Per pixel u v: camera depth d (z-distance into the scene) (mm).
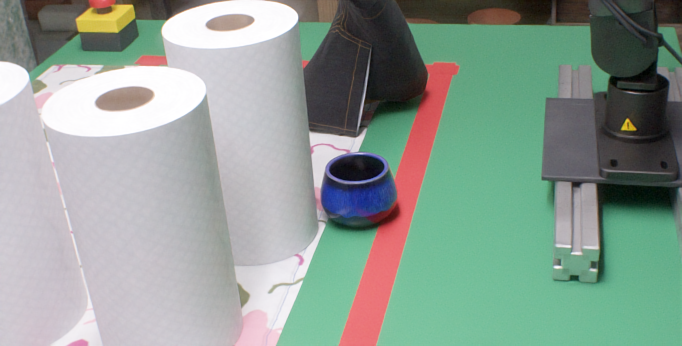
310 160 875
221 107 787
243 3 855
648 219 902
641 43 876
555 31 1358
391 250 884
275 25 797
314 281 848
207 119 683
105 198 654
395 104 1173
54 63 1379
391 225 923
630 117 916
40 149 739
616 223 899
